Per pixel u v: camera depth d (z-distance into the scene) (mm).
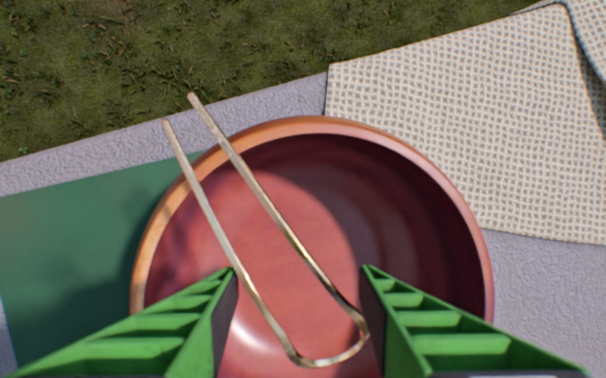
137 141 315
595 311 356
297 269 313
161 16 1044
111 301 307
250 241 307
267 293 308
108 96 1023
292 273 312
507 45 350
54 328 302
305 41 1086
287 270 312
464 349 84
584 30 354
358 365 297
